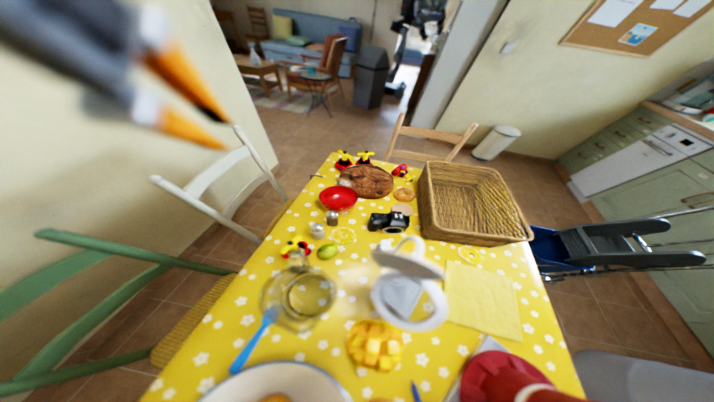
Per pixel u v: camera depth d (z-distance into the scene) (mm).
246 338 365
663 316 1196
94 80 94
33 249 570
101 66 89
